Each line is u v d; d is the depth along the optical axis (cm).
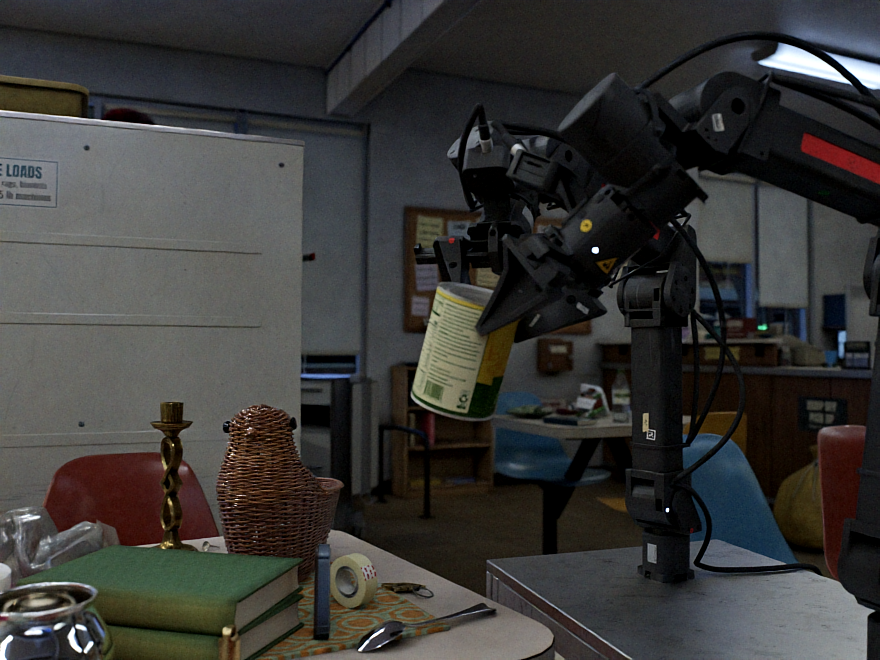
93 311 162.0
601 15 489.5
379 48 457.5
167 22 478.5
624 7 477.3
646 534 104.7
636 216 62.1
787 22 494.5
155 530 154.8
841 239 760.6
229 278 173.2
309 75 554.4
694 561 106.9
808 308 750.9
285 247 178.3
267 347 176.2
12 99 166.5
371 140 571.7
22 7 453.4
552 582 102.7
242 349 174.0
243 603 70.0
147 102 518.1
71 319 160.1
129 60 506.9
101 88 499.9
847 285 615.2
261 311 175.8
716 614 89.8
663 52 549.8
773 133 63.7
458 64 577.6
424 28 408.5
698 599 95.3
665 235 102.1
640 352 103.8
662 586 100.7
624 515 497.6
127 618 69.8
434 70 590.4
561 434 293.0
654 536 103.5
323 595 77.3
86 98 176.4
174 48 518.3
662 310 100.8
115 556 82.1
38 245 158.1
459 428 593.4
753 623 86.6
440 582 97.8
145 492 155.7
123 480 154.4
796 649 78.8
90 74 497.4
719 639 81.9
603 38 526.3
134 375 165.0
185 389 169.0
